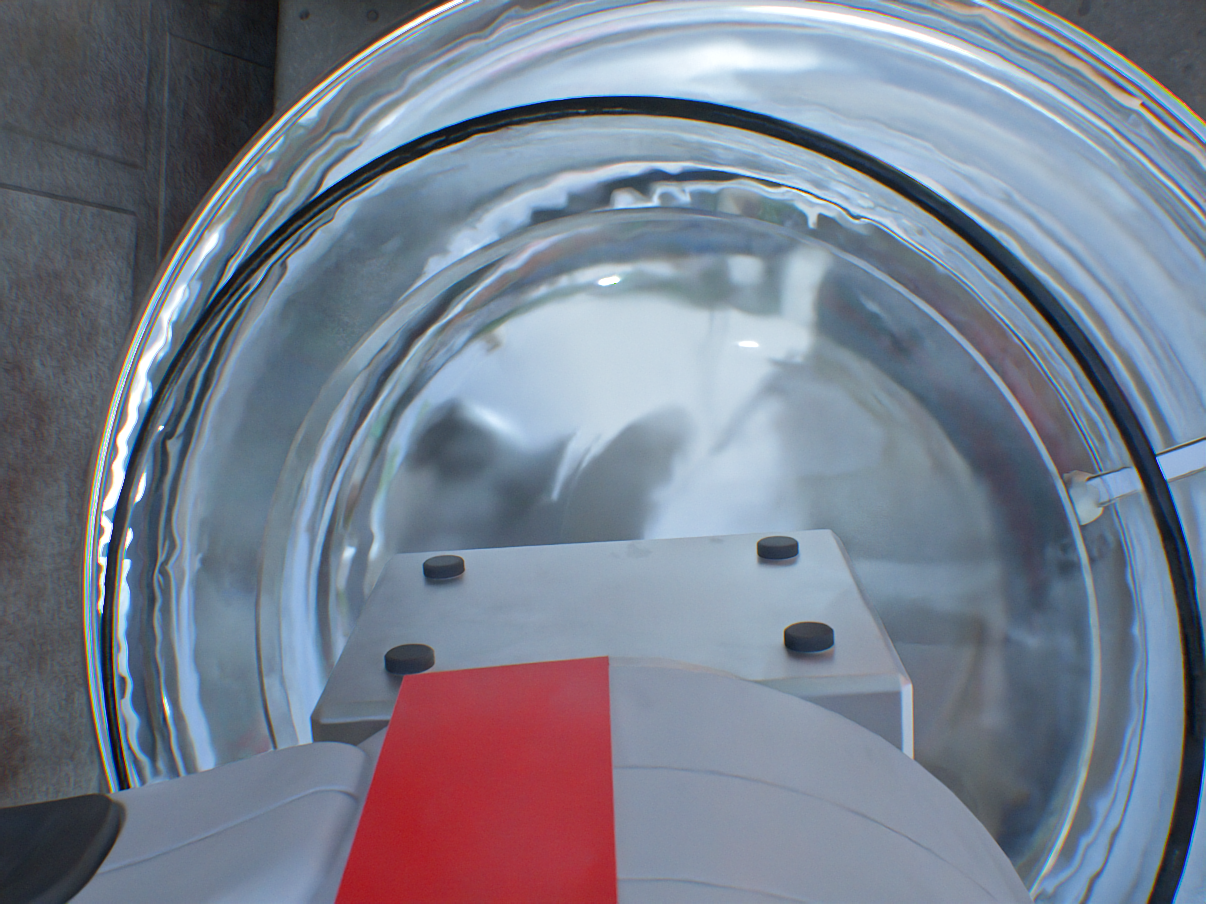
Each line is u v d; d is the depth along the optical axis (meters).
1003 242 0.346
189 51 0.489
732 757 0.120
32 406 0.429
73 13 0.431
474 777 0.115
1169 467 0.257
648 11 0.309
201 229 0.329
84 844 0.129
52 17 0.422
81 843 0.129
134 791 0.141
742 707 0.131
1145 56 0.412
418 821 0.109
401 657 0.177
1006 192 0.334
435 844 0.105
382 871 0.103
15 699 0.434
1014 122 0.304
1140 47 0.412
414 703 0.131
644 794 0.112
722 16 0.307
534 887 0.099
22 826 0.138
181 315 0.337
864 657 0.172
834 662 0.171
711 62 0.329
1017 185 0.329
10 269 0.415
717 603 0.194
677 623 0.187
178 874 0.119
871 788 0.124
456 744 0.121
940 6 0.284
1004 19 0.278
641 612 0.192
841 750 0.129
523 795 0.111
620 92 0.343
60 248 0.434
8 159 0.412
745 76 0.334
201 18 0.494
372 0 0.481
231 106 0.515
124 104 0.458
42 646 0.443
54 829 0.135
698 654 0.177
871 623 0.183
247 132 0.526
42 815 0.138
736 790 0.115
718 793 0.114
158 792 0.140
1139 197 0.290
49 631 0.445
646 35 0.318
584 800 0.110
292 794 0.125
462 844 0.105
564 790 0.112
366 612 0.199
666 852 0.104
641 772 0.116
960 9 0.282
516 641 0.185
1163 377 0.330
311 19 0.488
